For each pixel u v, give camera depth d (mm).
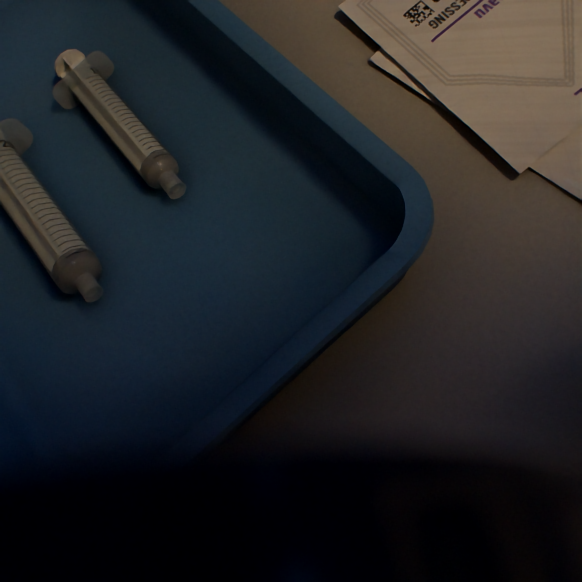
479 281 314
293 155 361
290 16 397
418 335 314
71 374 358
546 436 284
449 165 337
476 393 298
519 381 294
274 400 325
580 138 319
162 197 378
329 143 334
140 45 420
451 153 338
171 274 360
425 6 361
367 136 313
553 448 282
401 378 310
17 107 435
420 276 323
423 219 292
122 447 336
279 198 355
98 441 341
